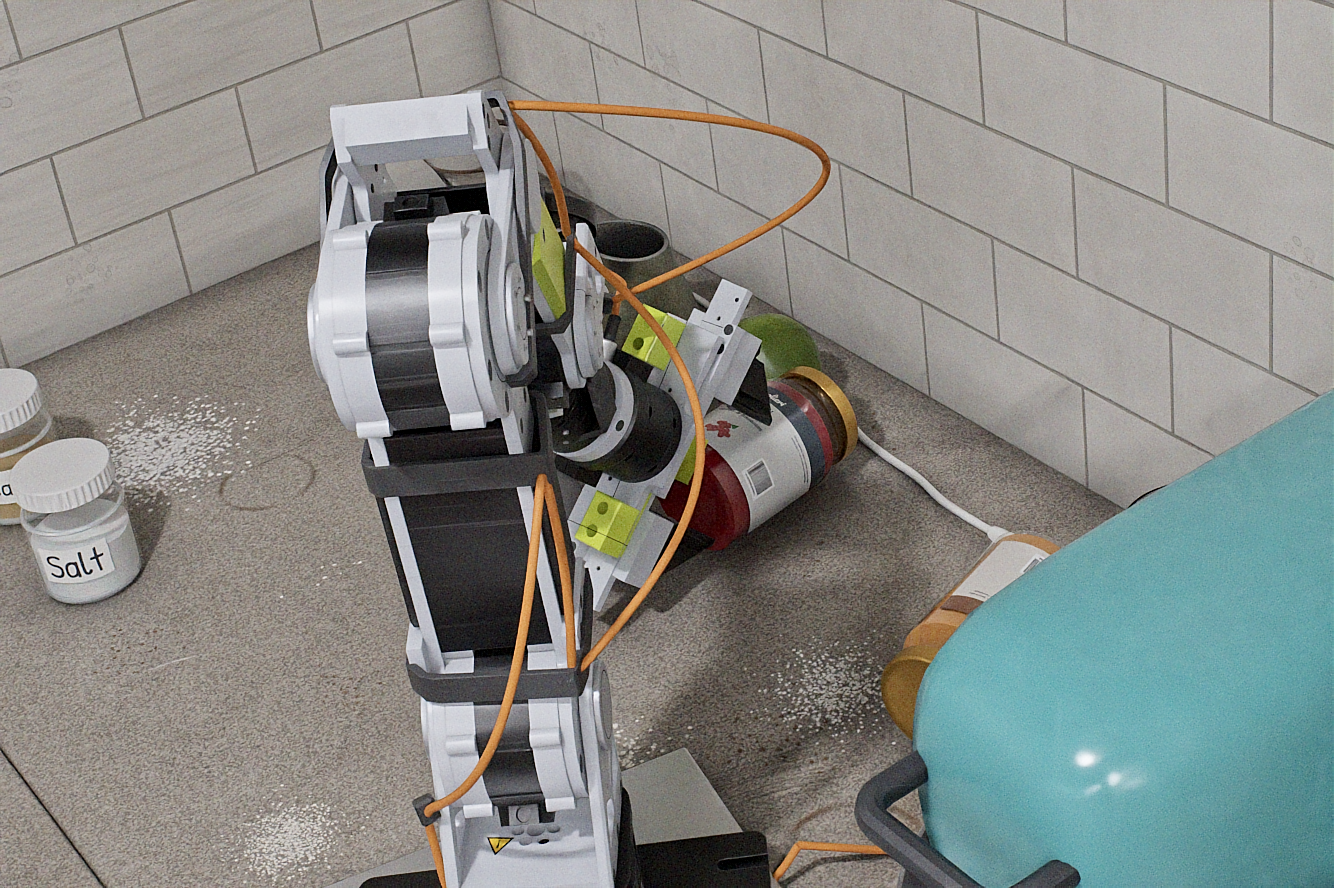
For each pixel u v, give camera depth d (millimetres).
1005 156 1388
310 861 1251
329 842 1262
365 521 1519
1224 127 1222
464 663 1059
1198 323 1302
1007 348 1466
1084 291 1377
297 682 1384
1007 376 1478
